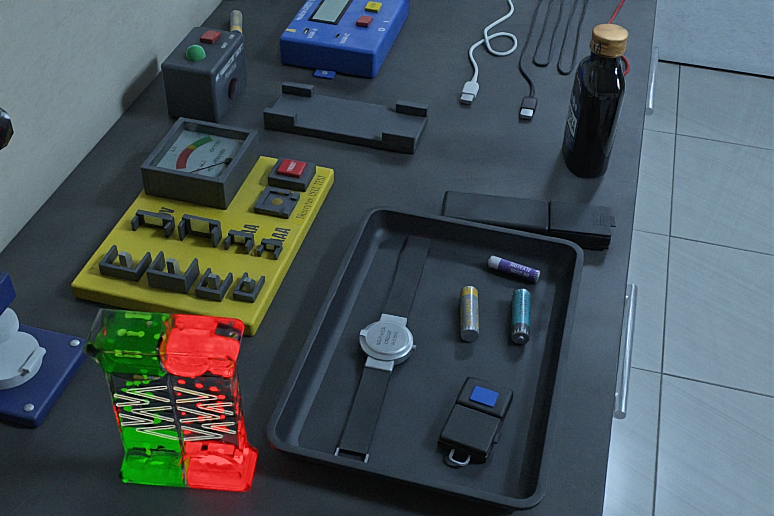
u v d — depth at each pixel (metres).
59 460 0.627
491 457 0.634
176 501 0.605
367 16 1.033
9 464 0.624
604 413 0.669
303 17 1.034
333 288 0.723
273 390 0.677
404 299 0.741
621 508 1.651
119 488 0.612
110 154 0.890
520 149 0.913
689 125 2.576
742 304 2.047
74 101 0.850
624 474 1.705
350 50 0.987
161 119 0.937
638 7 1.146
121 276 0.736
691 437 1.772
